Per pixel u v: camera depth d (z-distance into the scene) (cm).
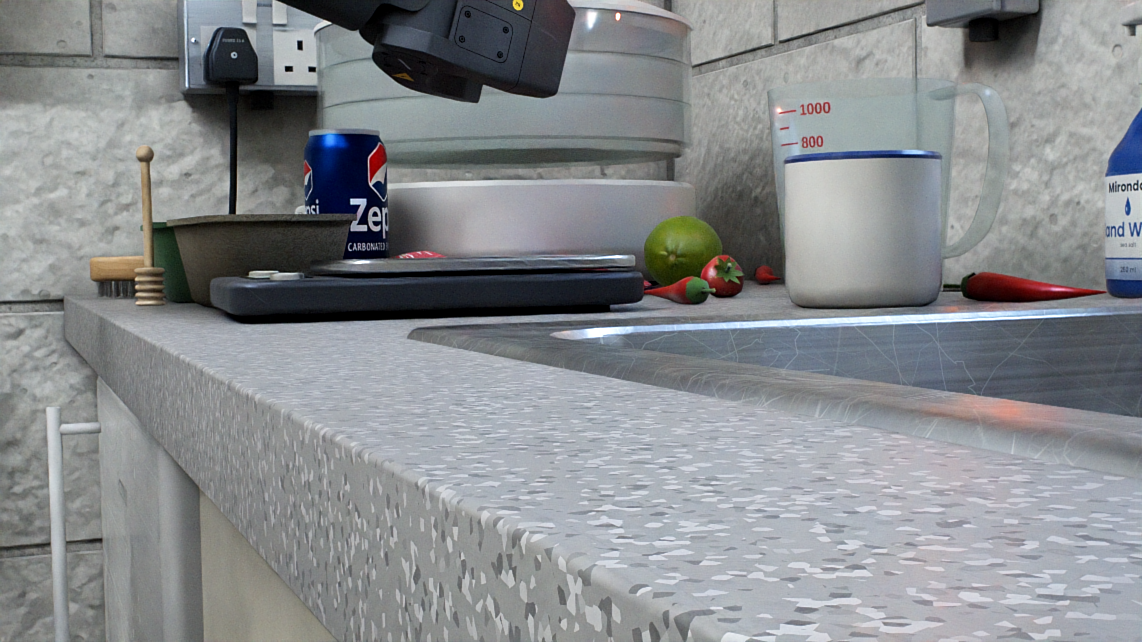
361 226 104.0
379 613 24.2
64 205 135.1
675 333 58.6
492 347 47.3
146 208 101.1
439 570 20.8
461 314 77.6
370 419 29.4
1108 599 13.6
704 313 73.3
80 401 136.2
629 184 112.9
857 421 27.1
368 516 24.7
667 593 14.1
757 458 23.0
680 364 36.7
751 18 139.8
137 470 94.2
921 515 17.9
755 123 139.9
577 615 15.8
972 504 18.6
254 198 141.3
